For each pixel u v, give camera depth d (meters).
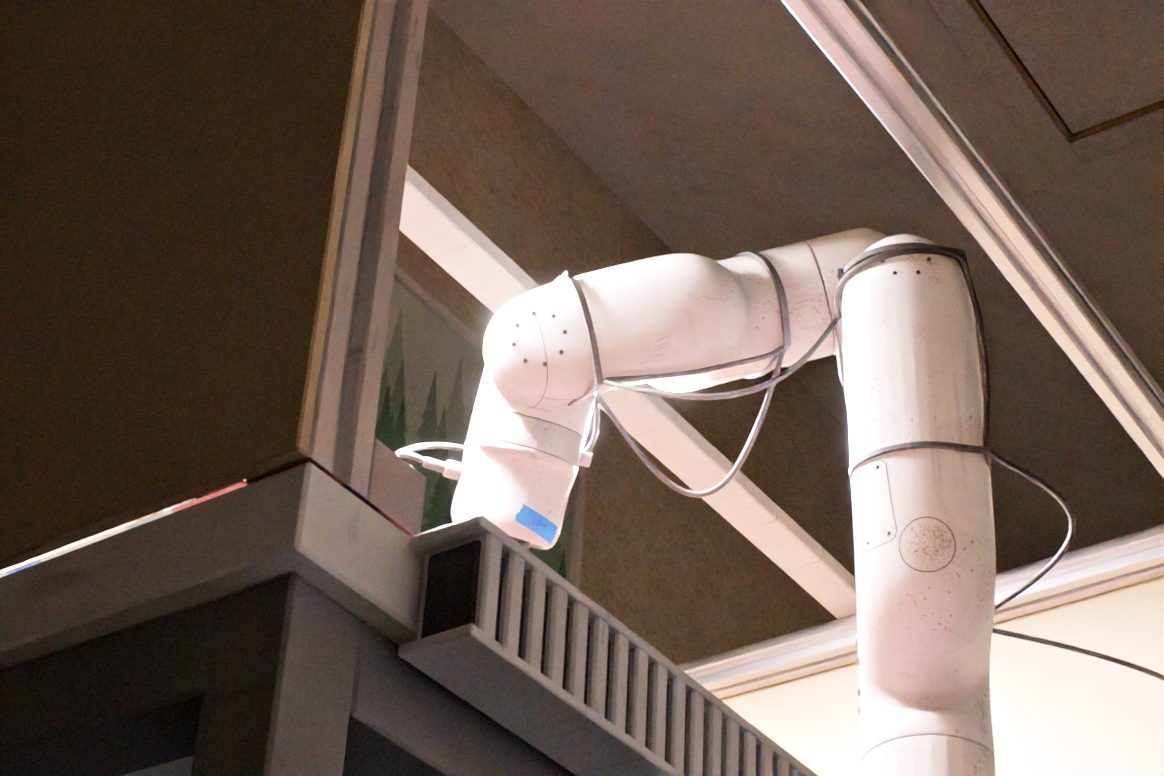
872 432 1.231
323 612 0.676
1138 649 1.695
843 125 3.450
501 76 3.403
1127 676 1.689
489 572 0.688
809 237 3.685
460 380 3.029
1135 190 3.533
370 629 0.693
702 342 1.375
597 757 0.735
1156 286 3.736
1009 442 4.155
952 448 1.211
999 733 1.734
